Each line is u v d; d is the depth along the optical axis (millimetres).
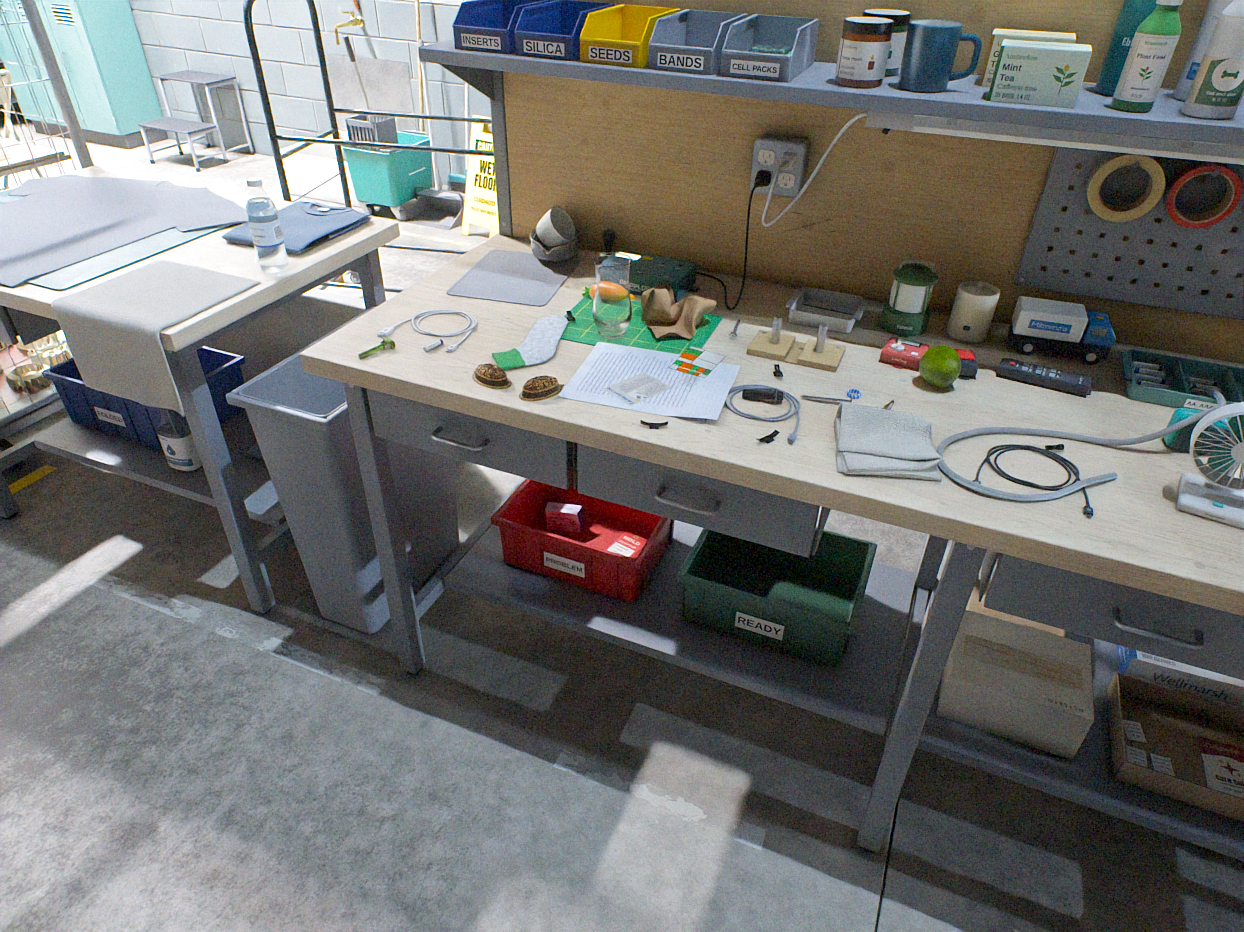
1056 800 1809
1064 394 1455
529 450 1462
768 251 1803
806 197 1710
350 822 1731
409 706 1974
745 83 1403
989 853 1706
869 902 1618
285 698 1987
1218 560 1101
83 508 2562
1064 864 1692
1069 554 1121
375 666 2071
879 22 1320
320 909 1587
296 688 2012
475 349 1551
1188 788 1566
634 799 1785
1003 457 1290
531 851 1686
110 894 1606
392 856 1673
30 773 1816
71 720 1928
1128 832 1753
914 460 1246
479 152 3056
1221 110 1199
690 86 1442
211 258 1990
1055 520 1163
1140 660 1791
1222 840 1531
